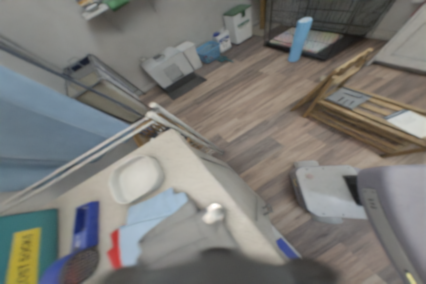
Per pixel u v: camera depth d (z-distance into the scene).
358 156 0.953
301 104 1.169
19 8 1.048
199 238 0.208
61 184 0.574
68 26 1.237
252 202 0.582
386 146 0.864
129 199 0.299
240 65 1.803
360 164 0.928
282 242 0.512
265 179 1.047
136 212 0.267
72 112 0.290
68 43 1.320
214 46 1.993
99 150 0.473
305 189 0.748
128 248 0.219
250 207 0.472
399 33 0.992
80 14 1.217
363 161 0.932
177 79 1.806
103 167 0.817
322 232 0.818
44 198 0.496
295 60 1.549
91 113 0.323
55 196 0.525
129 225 0.239
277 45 1.686
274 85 1.476
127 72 1.785
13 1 1.014
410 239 0.173
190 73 1.839
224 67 1.878
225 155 1.235
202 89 1.779
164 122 0.339
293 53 1.471
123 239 0.228
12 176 0.377
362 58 0.738
